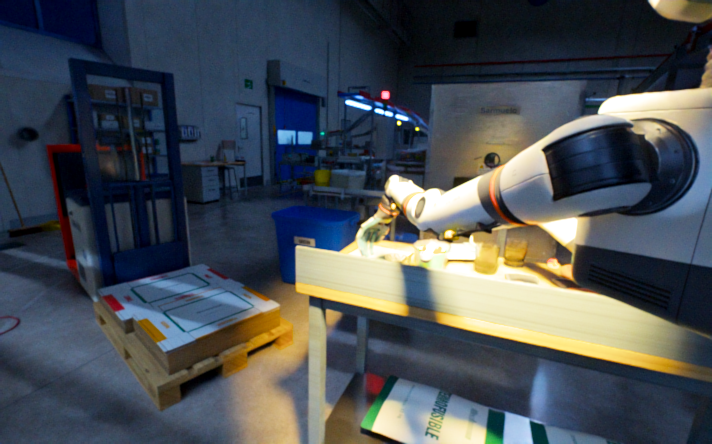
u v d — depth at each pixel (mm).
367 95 6871
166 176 6021
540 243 3217
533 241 3236
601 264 459
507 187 439
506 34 17346
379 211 1017
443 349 2218
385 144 3579
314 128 11377
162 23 6036
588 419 1686
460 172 3354
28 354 2034
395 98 19859
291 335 2202
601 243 457
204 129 7182
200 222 5222
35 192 4636
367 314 1072
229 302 2151
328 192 3458
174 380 1669
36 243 4014
